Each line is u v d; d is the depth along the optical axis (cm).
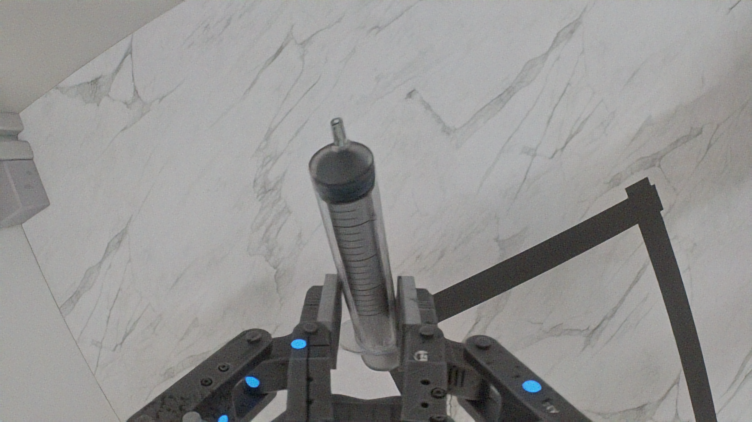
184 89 32.3
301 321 17.5
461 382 15.7
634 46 30.7
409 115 31.9
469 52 31.3
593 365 33.2
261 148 32.5
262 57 31.9
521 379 14.1
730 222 31.7
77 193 33.4
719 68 30.5
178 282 33.8
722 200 31.5
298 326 16.4
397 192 32.5
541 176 32.0
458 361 15.7
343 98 31.9
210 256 33.4
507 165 32.0
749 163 31.1
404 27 31.3
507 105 31.6
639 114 31.2
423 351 15.3
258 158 32.6
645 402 33.4
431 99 31.7
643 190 31.7
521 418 13.3
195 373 13.9
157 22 31.8
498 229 32.4
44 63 28.6
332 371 34.0
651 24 30.4
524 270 32.6
